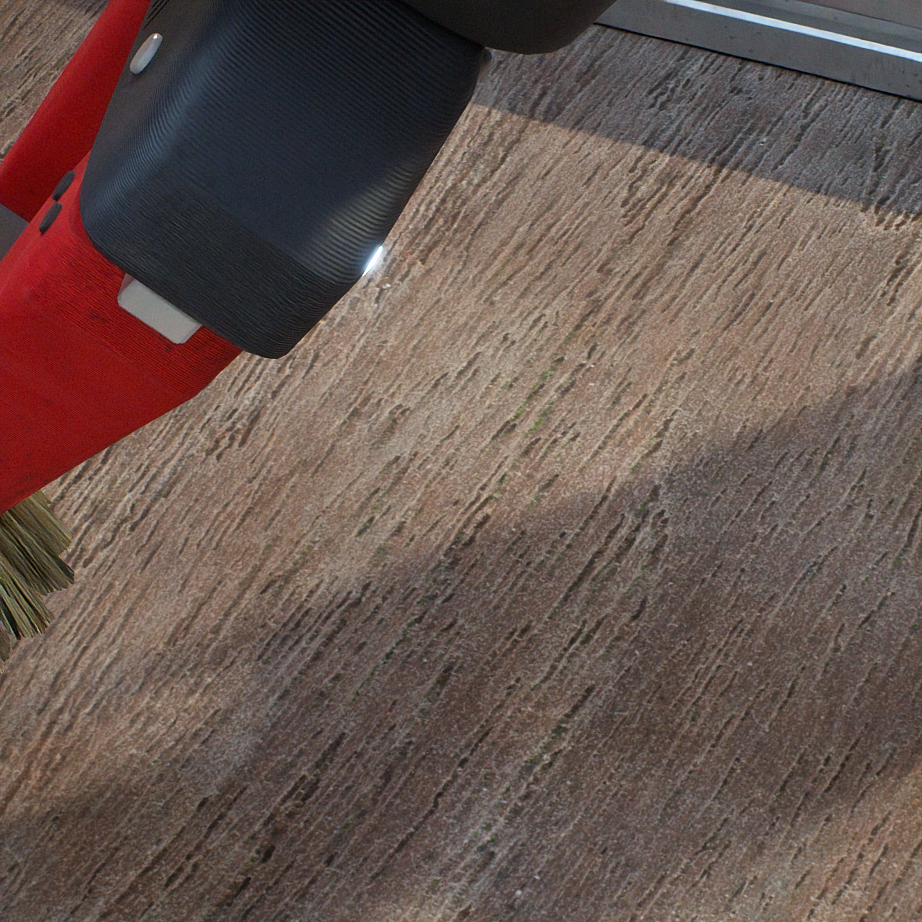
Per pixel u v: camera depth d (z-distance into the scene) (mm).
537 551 519
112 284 274
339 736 486
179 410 561
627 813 466
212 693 497
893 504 520
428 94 266
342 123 261
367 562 521
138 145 254
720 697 485
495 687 492
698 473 532
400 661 499
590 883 455
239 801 476
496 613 507
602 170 614
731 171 609
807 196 600
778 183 604
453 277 588
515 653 498
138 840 471
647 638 498
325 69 260
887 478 526
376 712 490
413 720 488
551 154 620
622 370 558
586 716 485
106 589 521
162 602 517
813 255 583
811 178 605
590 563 515
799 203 598
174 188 253
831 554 511
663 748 477
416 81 265
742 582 507
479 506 530
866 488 524
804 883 451
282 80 258
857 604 500
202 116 254
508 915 451
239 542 528
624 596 507
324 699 493
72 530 535
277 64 257
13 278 279
